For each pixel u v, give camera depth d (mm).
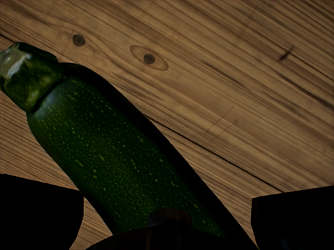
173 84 275
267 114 281
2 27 265
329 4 262
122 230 177
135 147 174
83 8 262
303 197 148
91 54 270
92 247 100
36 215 150
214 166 291
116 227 178
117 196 174
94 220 303
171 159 180
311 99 278
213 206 183
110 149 171
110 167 171
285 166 291
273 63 272
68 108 168
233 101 279
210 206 181
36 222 151
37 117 171
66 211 176
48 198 159
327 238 120
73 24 265
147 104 279
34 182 147
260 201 185
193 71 273
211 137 286
